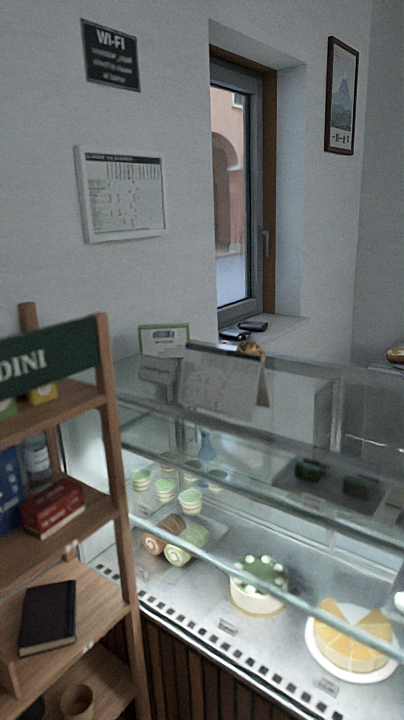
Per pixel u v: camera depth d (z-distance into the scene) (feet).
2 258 3.603
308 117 7.135
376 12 8.335
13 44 3.402
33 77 3.564
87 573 4.373
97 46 3.956
